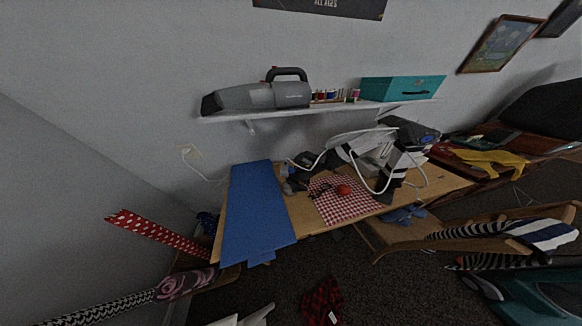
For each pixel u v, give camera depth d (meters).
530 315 0.620
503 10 0.570
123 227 0.501
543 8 0.612
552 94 0.812
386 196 0.554
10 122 0.365
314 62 0.517
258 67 0.480
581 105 0.728
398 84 0.484
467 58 0.693
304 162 0.428
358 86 0.639
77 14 0.314
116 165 0.584
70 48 0.344
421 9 0.489
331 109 0.468
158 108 0.486
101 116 0.459
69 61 0.359
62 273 0.380
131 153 0.574
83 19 0.320
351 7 0.433
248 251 0.384
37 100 0.393
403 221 0.687
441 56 0.644
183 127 0.556
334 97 0.590
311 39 0.464
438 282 0.781
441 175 0.649
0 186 0.329
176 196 0.836
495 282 0.688
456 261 0.866
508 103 1.118
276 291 0.765
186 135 0.583
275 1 0.381
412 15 0.494
